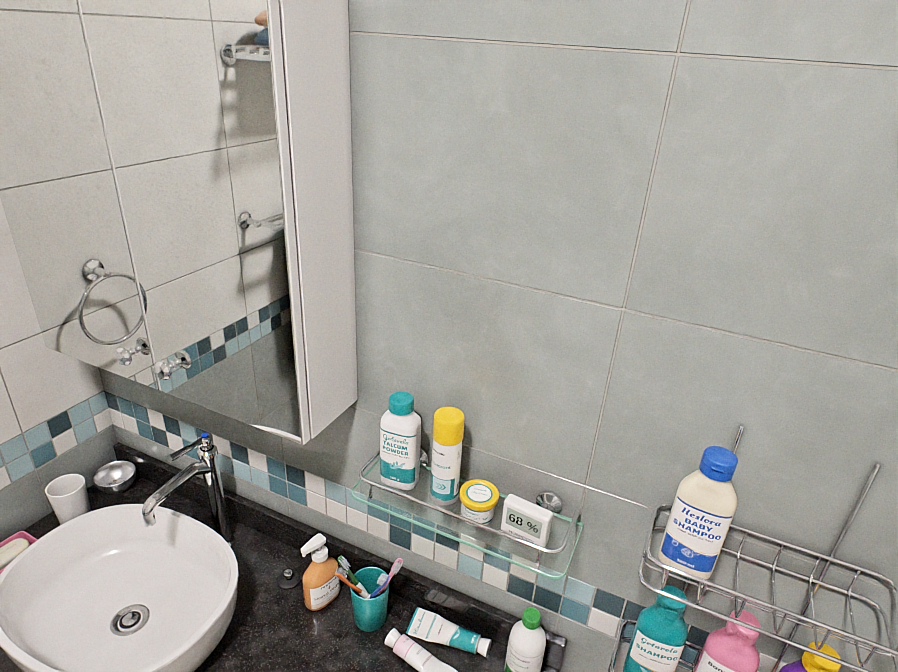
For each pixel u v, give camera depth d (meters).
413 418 0.904
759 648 0.879
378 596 1.071
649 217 0.697
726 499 0.711
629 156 0.679
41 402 1.263
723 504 0.712
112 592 1.134
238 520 1.336
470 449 0.968
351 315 0.945
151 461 1.405
